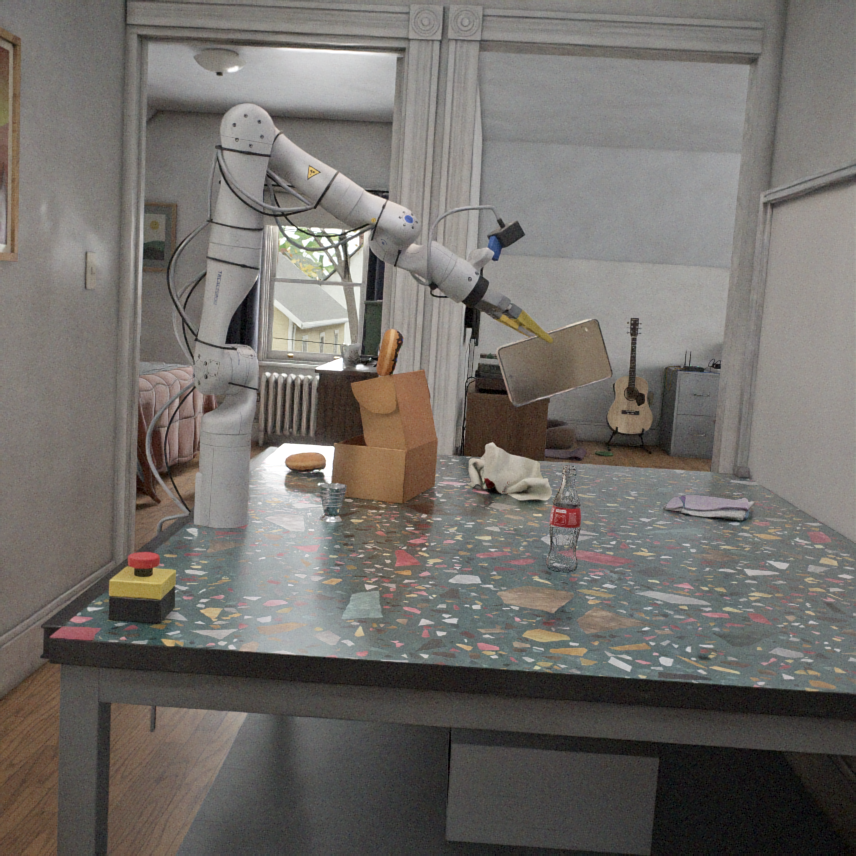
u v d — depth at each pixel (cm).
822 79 292.2
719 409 359.2
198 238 777.1
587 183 834.5
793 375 251.4
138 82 353.4
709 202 838.8
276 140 181.7
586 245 886.3
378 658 124.3
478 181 775.3
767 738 124.4
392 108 701.1
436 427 356.8
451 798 179.1
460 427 617.4
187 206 774.8
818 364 234.5
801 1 318.9
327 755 210.3
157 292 783.8
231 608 140.0
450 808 179.3
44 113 291.4
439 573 164.5
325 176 180.5
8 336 278.9
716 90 582.2
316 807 188.9
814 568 183.5
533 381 196.8
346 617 139.2
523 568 170.8
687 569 177.0
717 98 603.4
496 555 178.5
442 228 348.2
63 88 302.7
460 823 179.6
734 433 352.2
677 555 186.8
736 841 186.1
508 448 495.5
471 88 342.3
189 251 778.7
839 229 226.9
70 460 326.8
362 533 188.6
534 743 179.9
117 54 342.6
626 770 177.6
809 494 234.9
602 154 811.1
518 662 125.9
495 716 125.1
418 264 187.7
